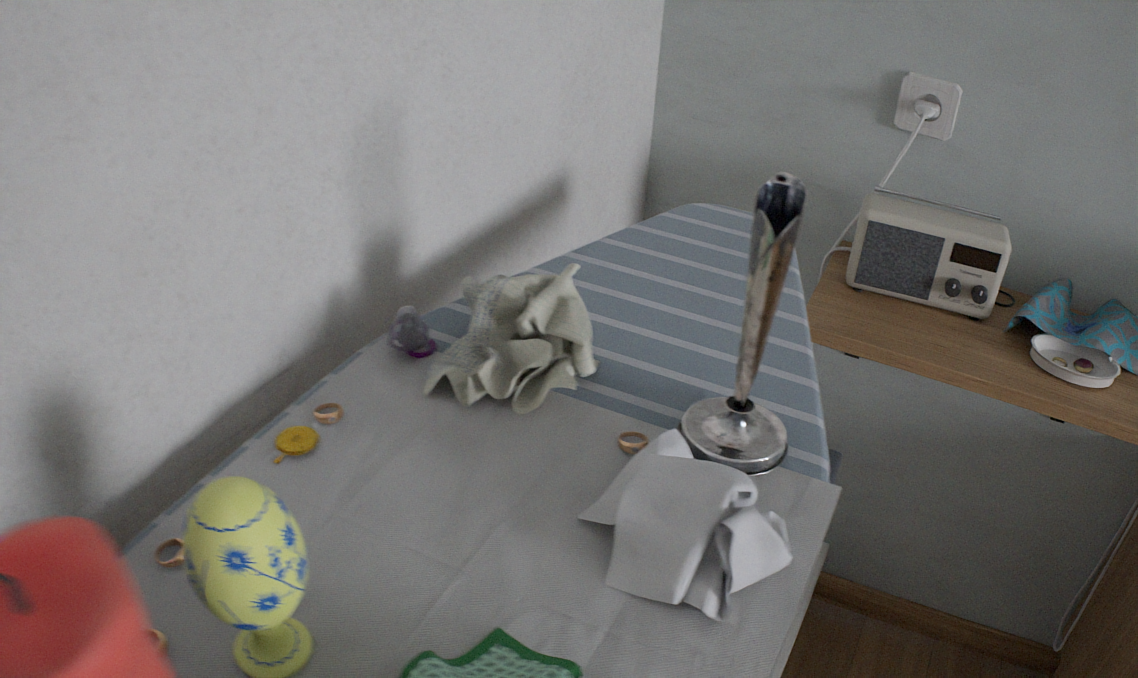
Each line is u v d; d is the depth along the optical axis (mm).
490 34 814
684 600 493
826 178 1229
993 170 1110
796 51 1151
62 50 410
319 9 591
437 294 882
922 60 1079
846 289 1142
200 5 490
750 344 570
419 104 748
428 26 720
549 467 591
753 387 680
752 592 509
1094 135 1018
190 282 565
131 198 494
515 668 450
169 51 481
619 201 1278
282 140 605
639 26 1143
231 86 540
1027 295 1169
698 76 1234
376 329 799
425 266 844
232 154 563
